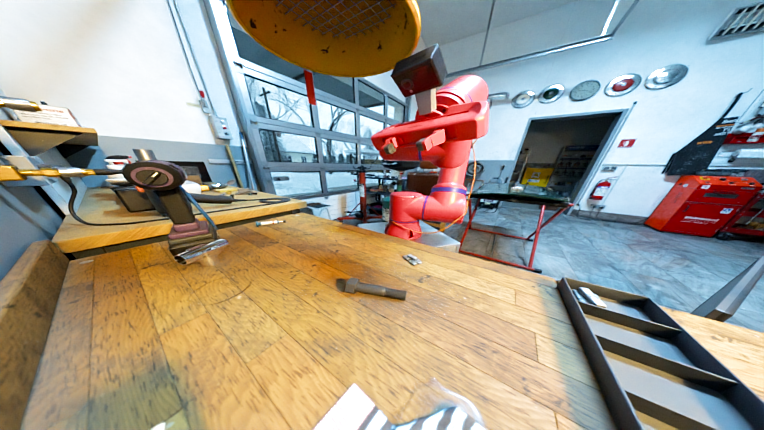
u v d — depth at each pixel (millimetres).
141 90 1168
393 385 174
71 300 270
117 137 1147
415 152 478
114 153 1154
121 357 194
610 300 289
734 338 231
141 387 168
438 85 259
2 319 178
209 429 143
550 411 157
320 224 630
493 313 262
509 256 1801
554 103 2980
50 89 951
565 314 262
